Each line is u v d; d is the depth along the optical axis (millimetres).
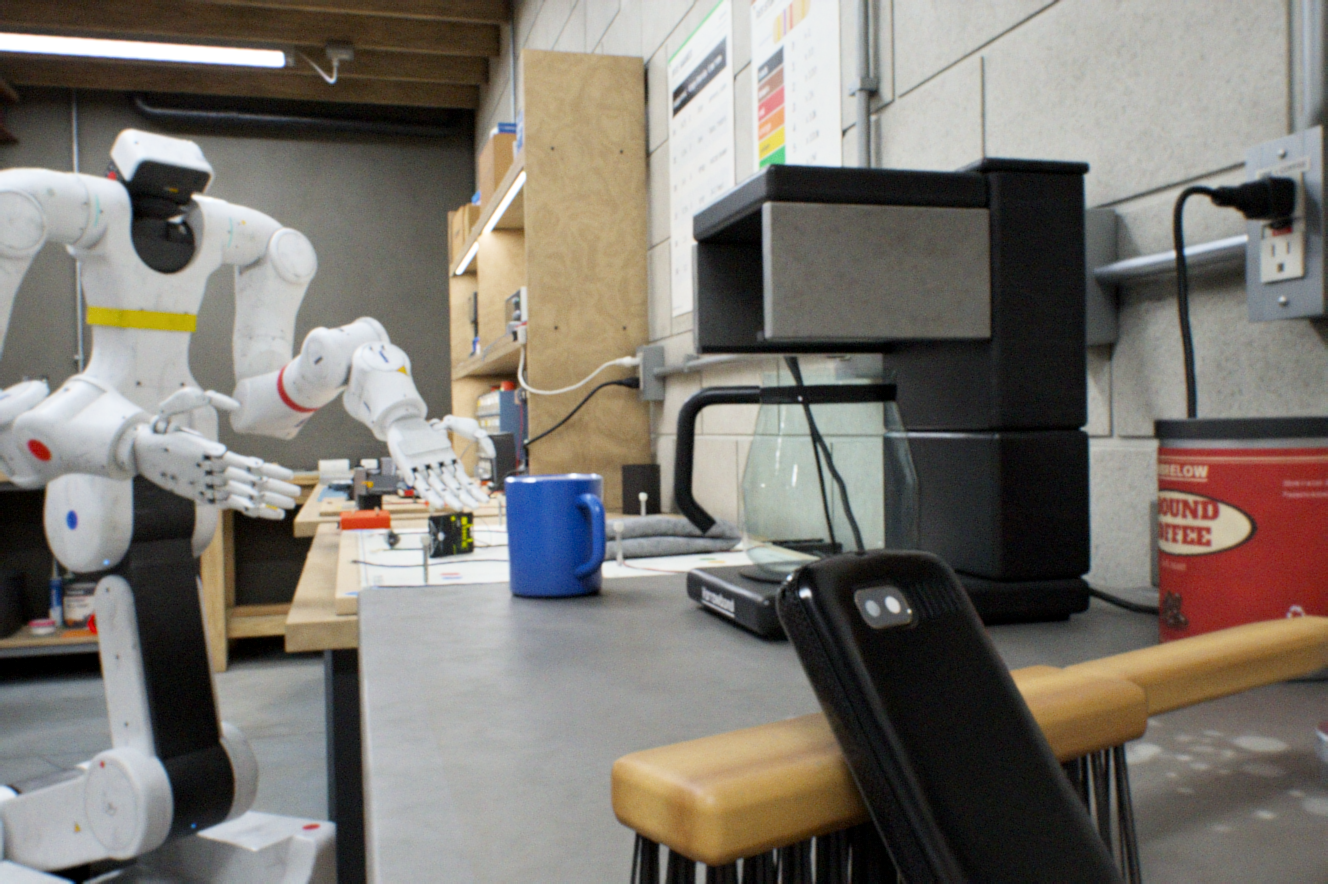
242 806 1782
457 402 4253
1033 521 765
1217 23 875
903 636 265
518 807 416
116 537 1681
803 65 1656
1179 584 625
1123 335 990
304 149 5645
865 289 731
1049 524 768
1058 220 767
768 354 876
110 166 1701
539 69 2438
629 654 693
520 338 2455
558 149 2451
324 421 5686
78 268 5365
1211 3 881
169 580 1748
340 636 1088
